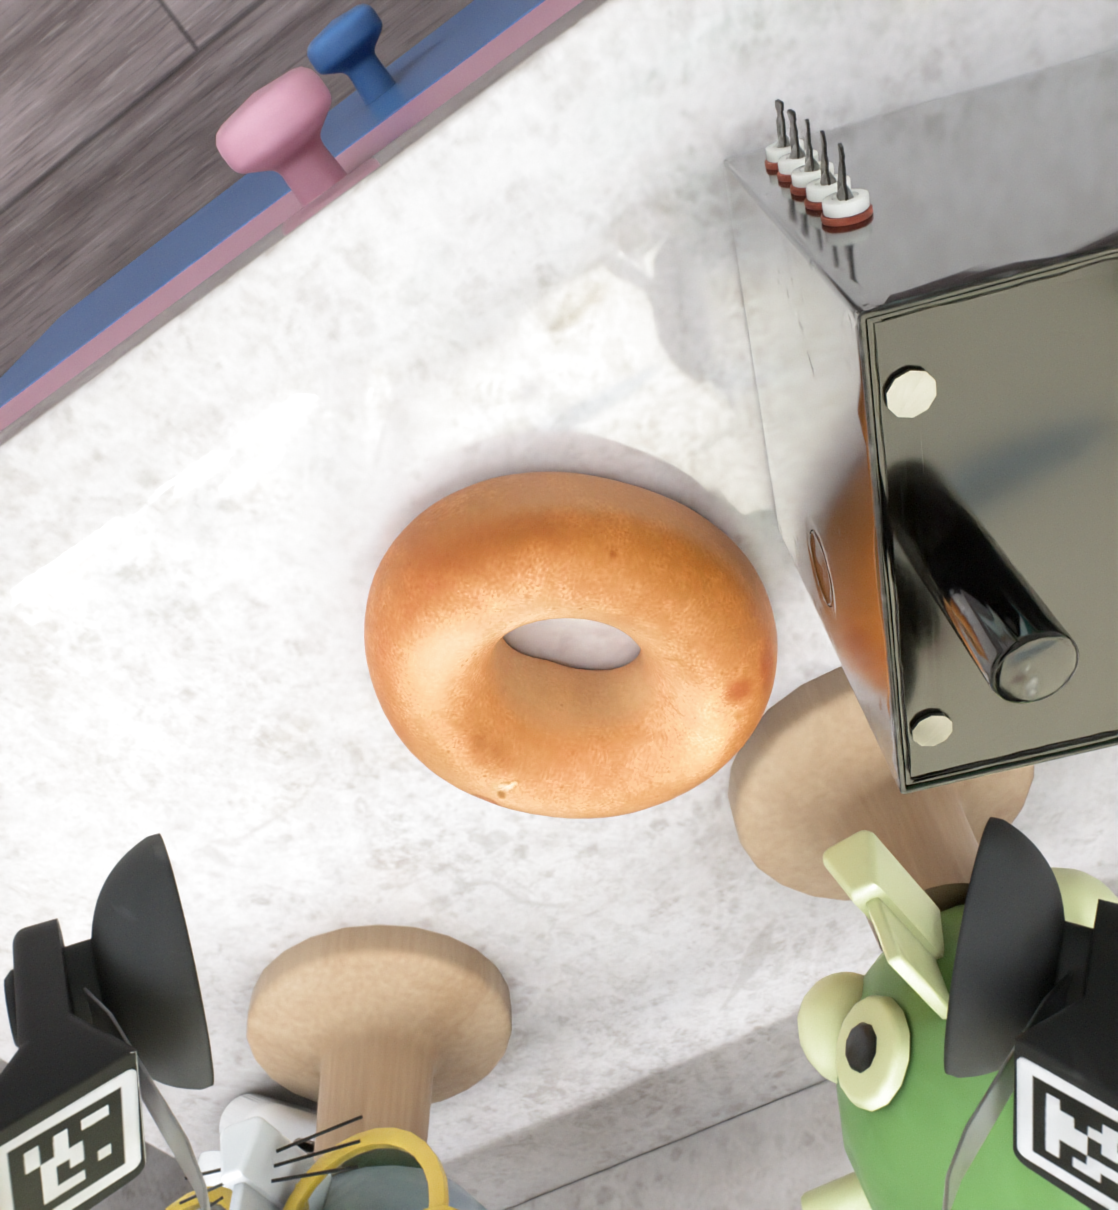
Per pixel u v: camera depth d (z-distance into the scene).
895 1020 0.240
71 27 0.652
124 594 0.279
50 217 0.714
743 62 0.218
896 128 0.213
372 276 0.237
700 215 0.234
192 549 0.273
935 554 0.170
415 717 0.265
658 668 0.276
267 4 0.653
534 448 0.264
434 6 0.660
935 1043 0.233
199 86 0.676
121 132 0.687
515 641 0.297
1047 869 0.159
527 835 0.341
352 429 0.257
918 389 0.153
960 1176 0.128
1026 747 0.197
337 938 0.357
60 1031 0.136
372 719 0.309
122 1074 0.132
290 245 0.232
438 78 0.403
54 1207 0.132
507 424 0.259
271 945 0.362
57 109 0.677
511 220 0.232
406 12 0.661
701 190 0.231
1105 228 0.148
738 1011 0.403
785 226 0.182
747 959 0.386
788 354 0.204
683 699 0.274
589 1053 0.412
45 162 0.694
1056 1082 0.129
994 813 0.328
